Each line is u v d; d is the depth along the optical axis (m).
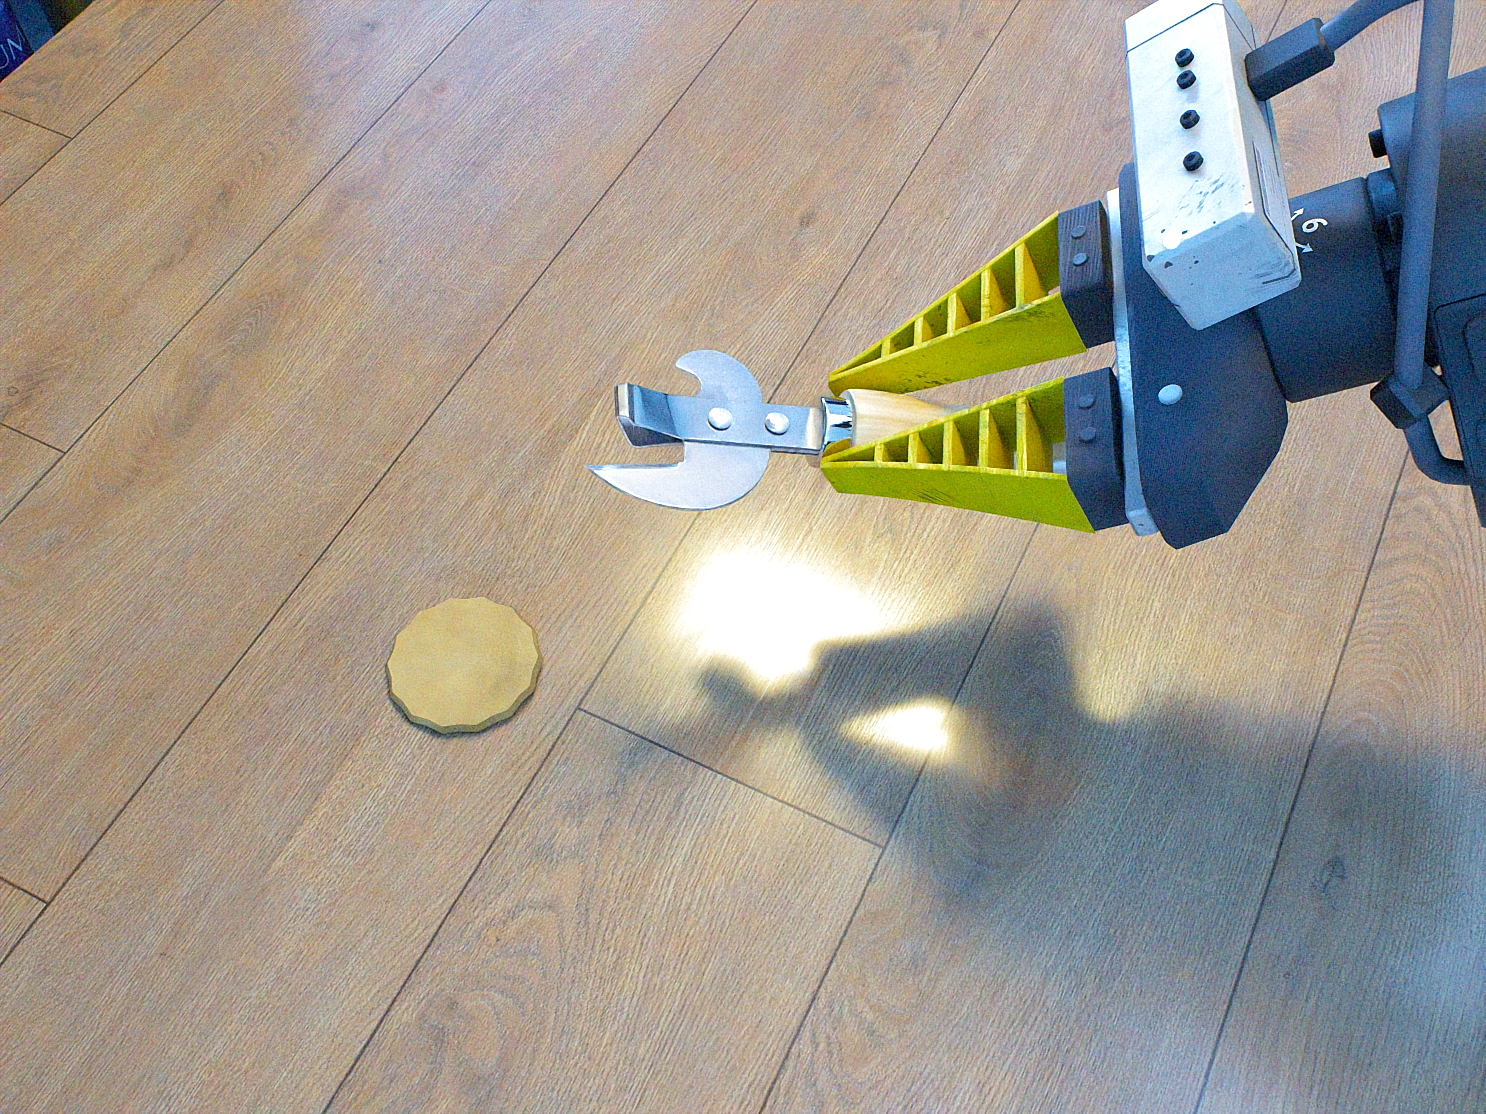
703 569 0.501
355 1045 0.415
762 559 0.503
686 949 0.430
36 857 0.445
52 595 0.495
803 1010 0.421
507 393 0.542
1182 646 0.485
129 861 0.444
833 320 0.561
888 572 0.500
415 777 0.459
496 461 0.525
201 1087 0.409
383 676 0.478
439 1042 0.416
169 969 0.427
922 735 0.467
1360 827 0.451
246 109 0.625
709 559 0.503
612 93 0.630
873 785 0.458
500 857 0.445
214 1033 0.417
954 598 0.495
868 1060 0.413
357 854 0.446
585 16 0.658
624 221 0.589
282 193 0.598
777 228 0.587
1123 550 0.505
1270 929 0.434
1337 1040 0.416
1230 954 0.430
